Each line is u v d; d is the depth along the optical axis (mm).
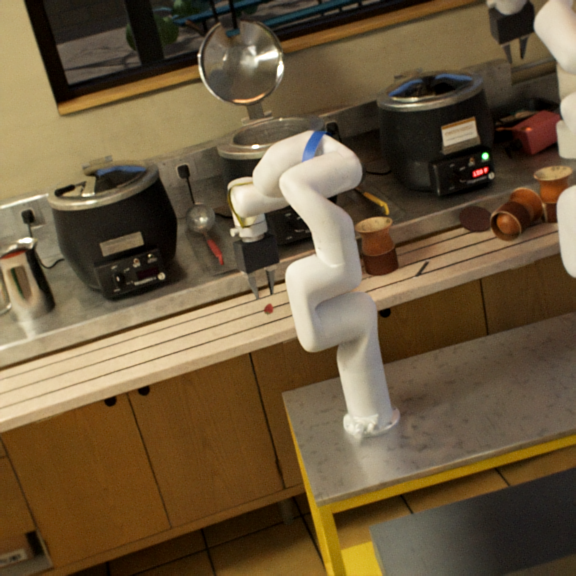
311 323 1998
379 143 3166
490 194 2732
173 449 2772
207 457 2810
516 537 2338
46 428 2646
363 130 3098
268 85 2876
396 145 2777
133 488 2784
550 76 3239
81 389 2349
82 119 2935
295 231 2632
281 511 3033
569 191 2036
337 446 2131
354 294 2059
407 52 3125
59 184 2673
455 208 2705
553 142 2949
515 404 2132
